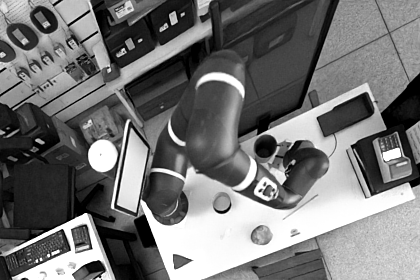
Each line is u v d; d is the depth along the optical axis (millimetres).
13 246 2091
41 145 1630
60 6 1244
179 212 1140
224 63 419
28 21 1241
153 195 821
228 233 1128
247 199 1122
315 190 1065
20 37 1251
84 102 1863
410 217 1653
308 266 1371
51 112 1838
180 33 1374
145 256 2027
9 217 2073
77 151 1813
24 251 1344
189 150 453
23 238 1389
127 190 687
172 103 1882
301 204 1079
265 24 783
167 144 764
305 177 690
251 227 1124
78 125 2074
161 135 776
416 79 823
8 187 1911
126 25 1243
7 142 1378
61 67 1515
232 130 448
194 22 1364
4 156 1591
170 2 1203
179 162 791
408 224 1657
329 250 1758
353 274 1736
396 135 902
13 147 1373
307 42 918
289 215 1077
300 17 811
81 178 2103
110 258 1532
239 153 485
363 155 947
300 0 754
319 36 910
